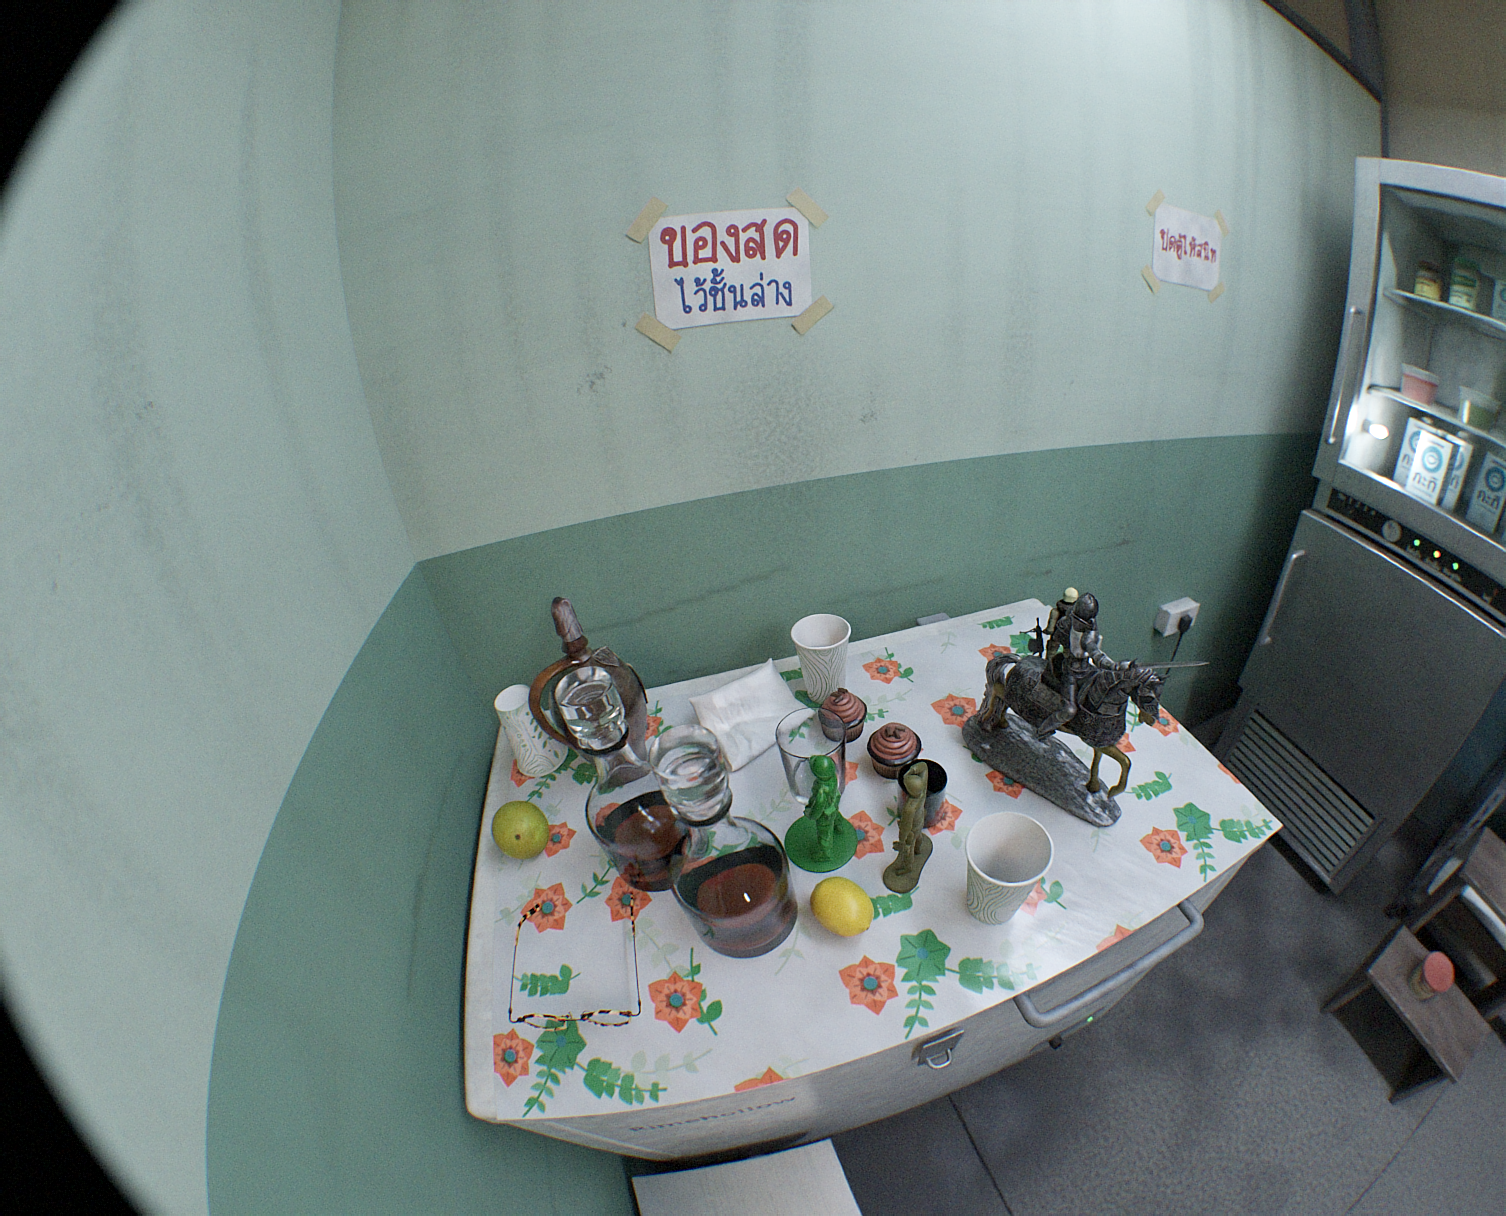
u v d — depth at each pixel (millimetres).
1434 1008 585
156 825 138
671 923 490
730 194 584
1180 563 1265
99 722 107
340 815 365
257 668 293
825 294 695
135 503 156
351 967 291
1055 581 1126
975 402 857
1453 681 733
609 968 439
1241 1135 665
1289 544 1456
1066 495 1021
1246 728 1395
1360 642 965
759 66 499
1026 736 691
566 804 612
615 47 425
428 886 480
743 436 759
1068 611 557
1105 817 577
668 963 451
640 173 531
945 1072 640
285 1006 190
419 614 641
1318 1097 670
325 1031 217
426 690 620
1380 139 800
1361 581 944
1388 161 560
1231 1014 934
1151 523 1151
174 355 180
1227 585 1407
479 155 438
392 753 496
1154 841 550
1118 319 864
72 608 93
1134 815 585
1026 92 607
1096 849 552
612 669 607
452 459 616
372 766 447
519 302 557
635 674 646
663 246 590
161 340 160
